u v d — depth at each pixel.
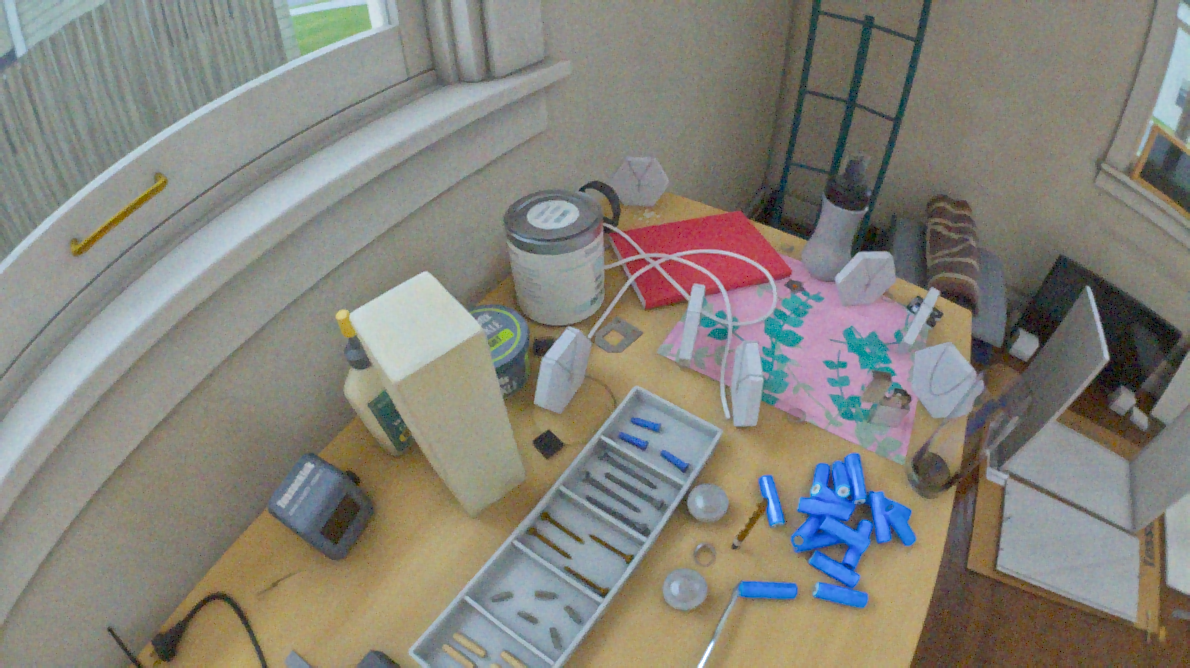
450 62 0.506
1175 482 0.762
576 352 0.479
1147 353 1.088
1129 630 0.695
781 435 0.474
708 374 0.529
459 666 0.324
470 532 0.411
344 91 0.438
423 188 0.509
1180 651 0.535
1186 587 0.672
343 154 0.409
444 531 0.411
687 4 0.846
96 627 0.263
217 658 0.297
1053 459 1.149
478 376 0.316
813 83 1.634
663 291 0.598
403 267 0.551
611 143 0.839
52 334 0.242
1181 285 1.002
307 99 0.405
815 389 0.510
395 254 0.531
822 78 1.599
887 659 0.311
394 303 0.311
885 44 1.368
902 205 1.732
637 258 0.634
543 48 0.560
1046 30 0.950
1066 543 0.948
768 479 0.427
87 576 0.258
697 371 0.534
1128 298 1.071
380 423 0.419
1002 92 1.201
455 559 0.393
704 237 0.673
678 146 1.097
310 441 0.513
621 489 0.437
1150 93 0.769
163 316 0.276
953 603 0.934
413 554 0.394
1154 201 0.942
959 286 1.088
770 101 1.661
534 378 0.531
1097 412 1.269
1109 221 1.154
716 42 1.039
